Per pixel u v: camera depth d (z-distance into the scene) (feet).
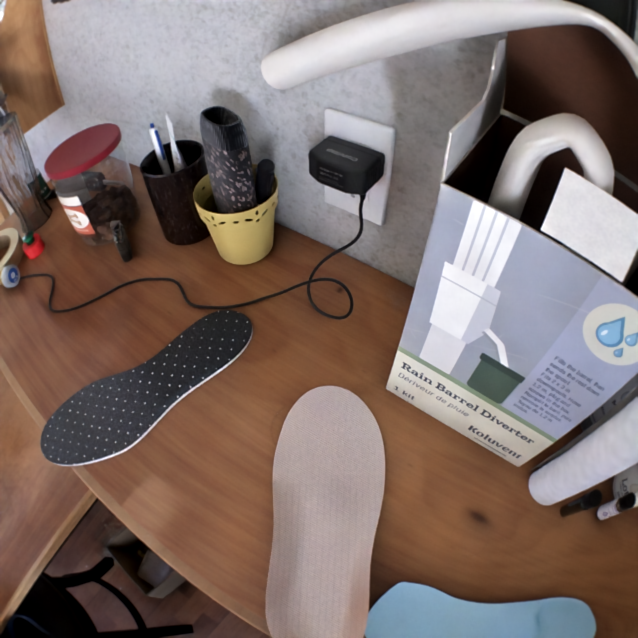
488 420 1.021
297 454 1.135
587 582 0.824
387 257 1.459
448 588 0.900
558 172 0.803
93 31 1.301
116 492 1.063
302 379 1.282
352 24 0.584
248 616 0.872
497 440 1.060
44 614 1.620
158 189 1.361
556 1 0.313
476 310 0.781
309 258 1.558
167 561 0.956
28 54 1.437
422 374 1.069
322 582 0.914
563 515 0.981
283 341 1.358
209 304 1.447
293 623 0.840
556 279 0.599
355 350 1.336
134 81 1.468
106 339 1.370
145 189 1.852
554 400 0.796
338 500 1.041
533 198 0.905
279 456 1.131
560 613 0.769
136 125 1.721
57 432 1.147
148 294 1.479
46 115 1.872
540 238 0.570
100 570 3.231
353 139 1.134
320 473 1.099
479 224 0.634
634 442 0.599
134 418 1.190
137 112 1.635
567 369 0.711
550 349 0.712
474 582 0.901
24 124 1.755
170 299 1.463
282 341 1.359
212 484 1.094
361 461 1.120
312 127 1.205
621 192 0.706
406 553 0.973
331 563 0.943
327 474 1.096
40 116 1.834
